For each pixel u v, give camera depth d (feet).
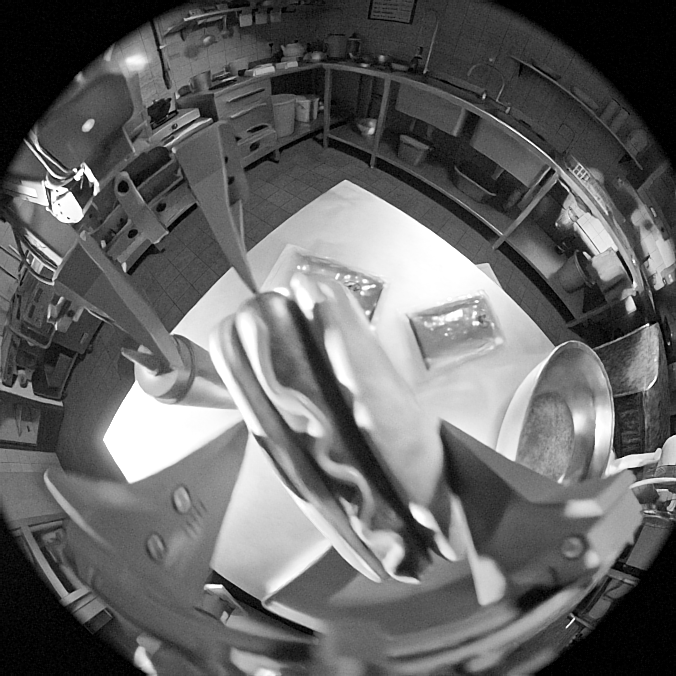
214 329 0.251
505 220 4.503
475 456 0.217
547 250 4.441
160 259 4.310
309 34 2.256
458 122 2.869
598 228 3.048
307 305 0.230
